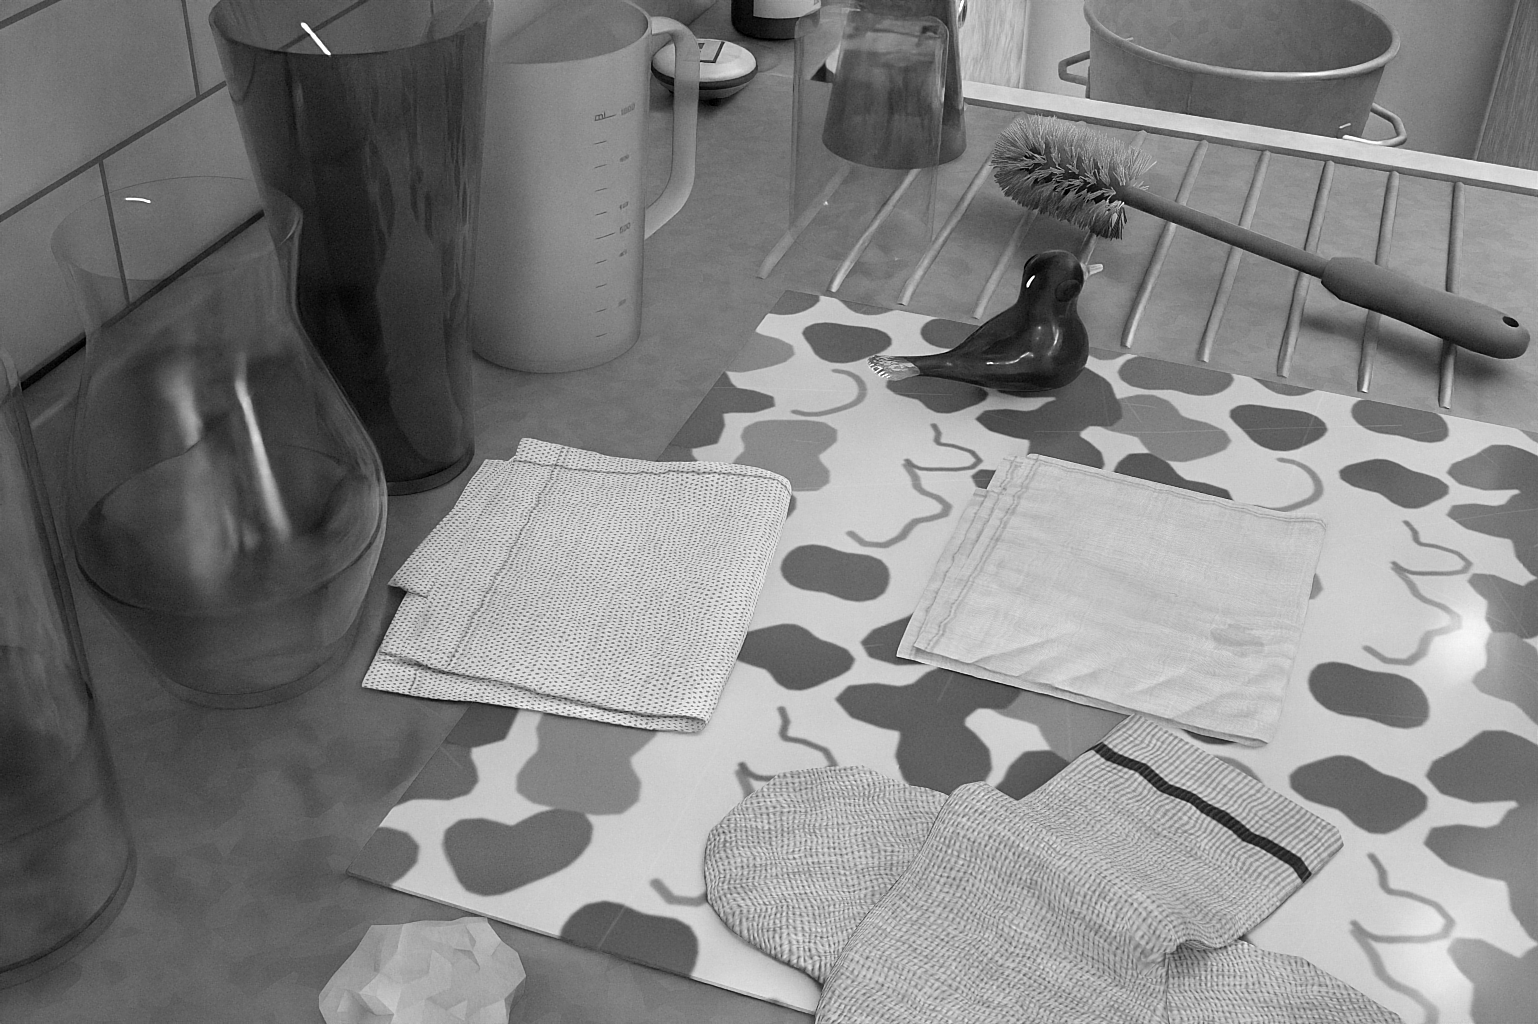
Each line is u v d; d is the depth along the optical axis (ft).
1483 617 2.500
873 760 2.227
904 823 2.098
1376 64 4.086
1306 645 2.439
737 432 2.856
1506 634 2.469
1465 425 2.933
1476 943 1.996
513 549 2.543
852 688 2.341
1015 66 5.996
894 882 2.020
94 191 2.551
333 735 2.252
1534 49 4.692
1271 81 4.008
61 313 2.540
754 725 2.276
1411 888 2.065
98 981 1.913
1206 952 1.943
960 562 2.561
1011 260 3.391
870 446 2.831
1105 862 1.898
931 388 2.986
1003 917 1.922
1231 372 3.074
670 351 3.084
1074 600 2.487
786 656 2.393
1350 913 2.031
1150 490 2.734
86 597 2.472
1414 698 2.350
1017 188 3.685
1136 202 3.382
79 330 2.586
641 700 2.281
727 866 2.034
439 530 2.597
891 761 2.227
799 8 4.331
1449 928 2.014
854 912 1.981
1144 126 3.965
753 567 2.489
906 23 4.515
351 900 2.023
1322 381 3.057
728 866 2.034
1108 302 3.276
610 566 2.502
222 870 2.055
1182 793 2.152
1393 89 5.716
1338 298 3.219
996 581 2.519
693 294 3.260
